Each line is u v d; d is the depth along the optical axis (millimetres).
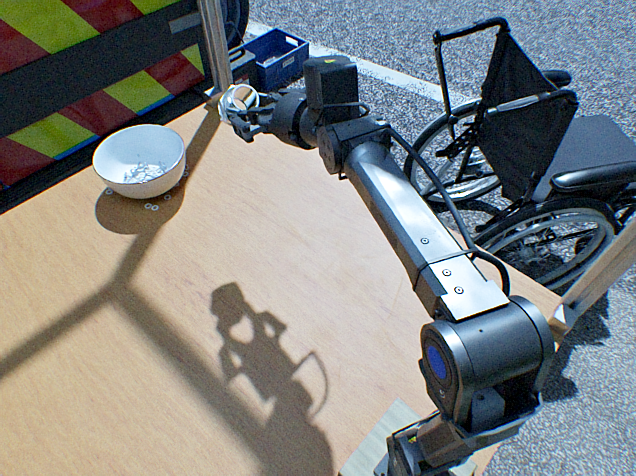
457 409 330
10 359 773
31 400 730
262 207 1002
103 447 687
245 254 920
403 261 399
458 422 342
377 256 920
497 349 318
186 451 685
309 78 525
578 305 795
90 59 1444
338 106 511
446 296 343
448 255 370
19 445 687
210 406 727
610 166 1301
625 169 1295
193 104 1820
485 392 380
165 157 1068
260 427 708
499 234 1416
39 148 1482
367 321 827
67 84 1430
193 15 1637
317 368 769
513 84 1380
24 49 1292
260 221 976
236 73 2488
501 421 351
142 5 1494
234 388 746
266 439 697
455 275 357
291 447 690
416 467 497
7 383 747
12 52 1272
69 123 1516
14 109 1347
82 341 795
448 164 1800
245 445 691
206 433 701
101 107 1576
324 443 694
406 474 514
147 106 1722
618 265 690
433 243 382
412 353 789
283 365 772
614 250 679
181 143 1003
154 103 1740
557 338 810
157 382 751
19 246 925
